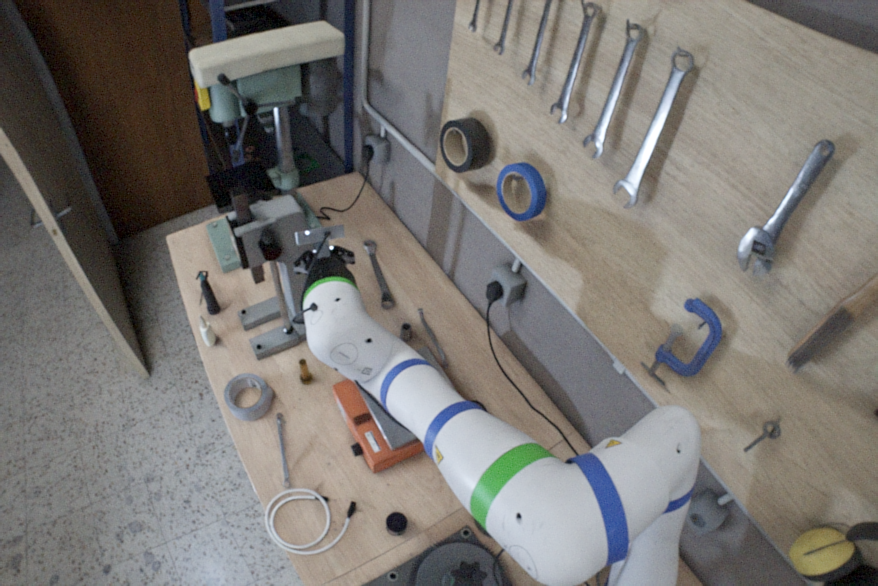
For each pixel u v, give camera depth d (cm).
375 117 140.6
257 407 102.6
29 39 153.1
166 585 139.5
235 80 101.9
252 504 169.6
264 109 110.5
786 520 58.3
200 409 194.1
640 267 73.6
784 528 59.0
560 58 70.7
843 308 41.3
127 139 217.8
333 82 117.4
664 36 52.9
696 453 49.6
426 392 67.1
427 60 109.2
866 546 48.2
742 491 65.7
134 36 182.1
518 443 53.1
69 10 156.0
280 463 98.7
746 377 60.5
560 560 40.3
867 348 42.3
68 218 145.5
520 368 122.9
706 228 59.7
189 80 218.9
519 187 93.4
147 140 226.7
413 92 120.5
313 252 93.9
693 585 84.4
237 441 100.6
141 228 261.9
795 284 49.2
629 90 62.1
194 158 254.8
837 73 36.3
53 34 158.2
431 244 144.4
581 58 67.1
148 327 218.6
